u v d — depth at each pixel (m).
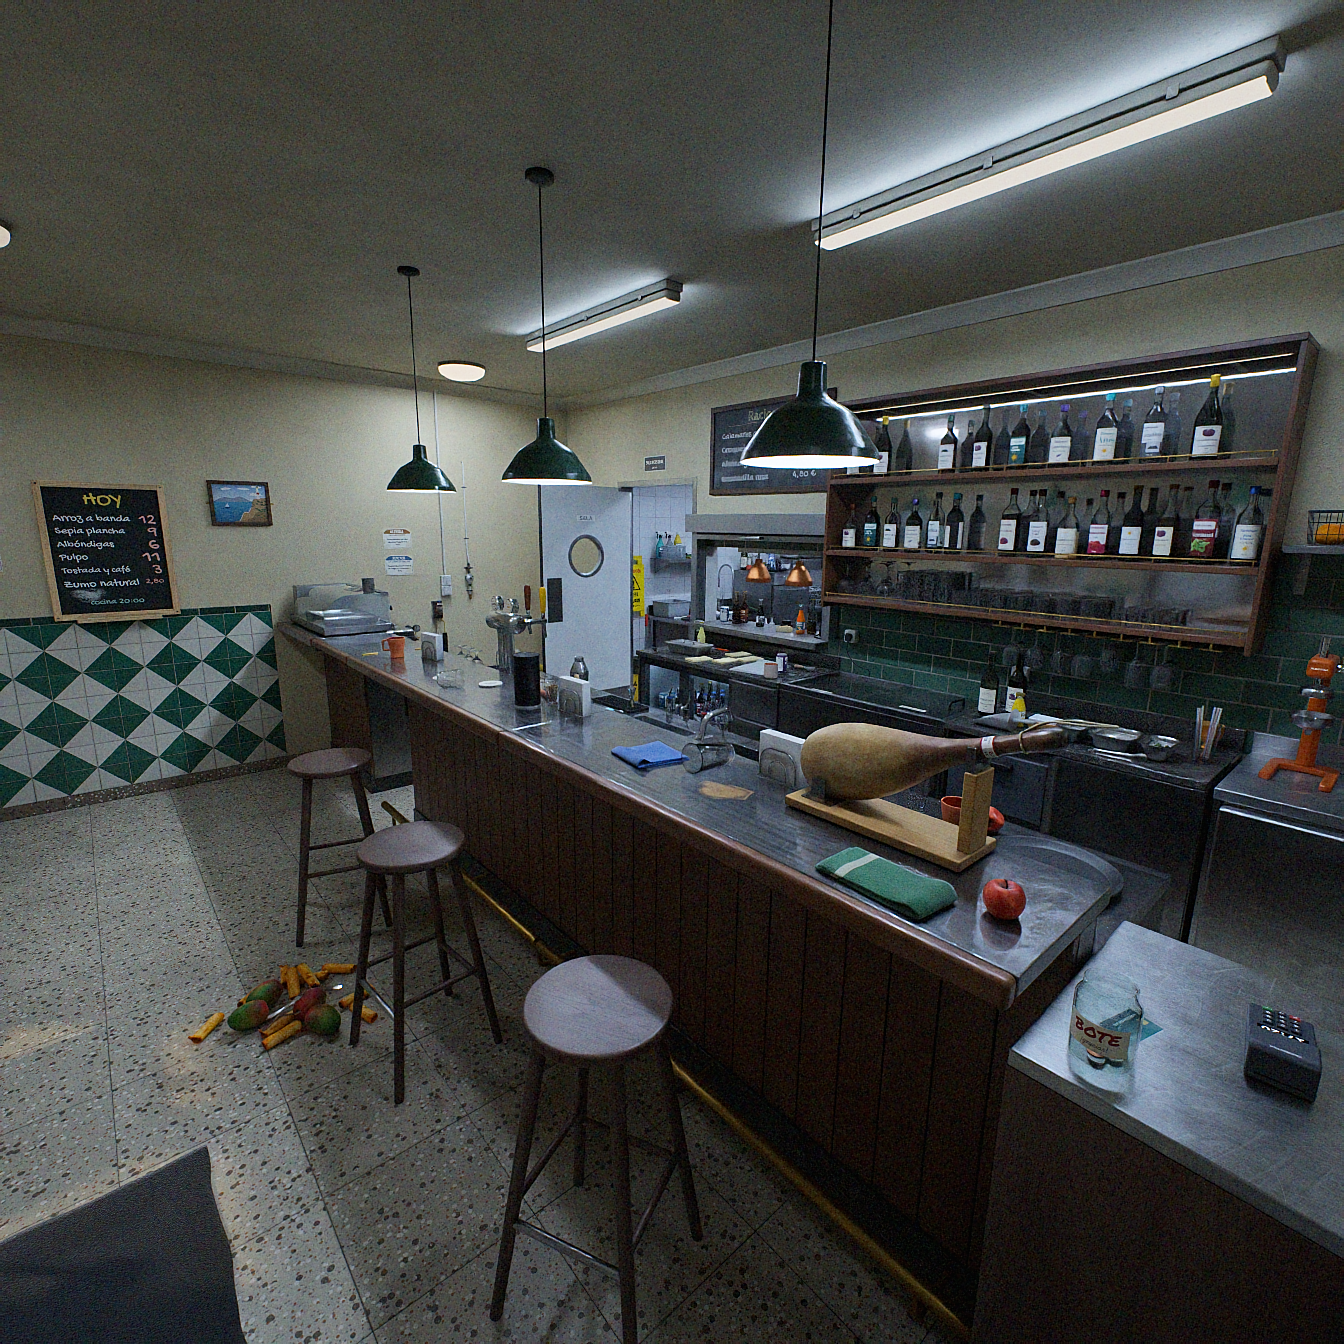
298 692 4.907
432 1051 2.293
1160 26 1.458
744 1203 1.791
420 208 2.346
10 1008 2.469
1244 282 2.534
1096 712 3.072
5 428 3.730
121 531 4.109
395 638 3.591
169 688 4.402
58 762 4.101
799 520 4.023
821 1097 1.788
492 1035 2.368
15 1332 1.482
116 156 2.034
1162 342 2.741
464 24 1.478
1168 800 2.431
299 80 1.673
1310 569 2.496
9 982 2.606
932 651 3.655
